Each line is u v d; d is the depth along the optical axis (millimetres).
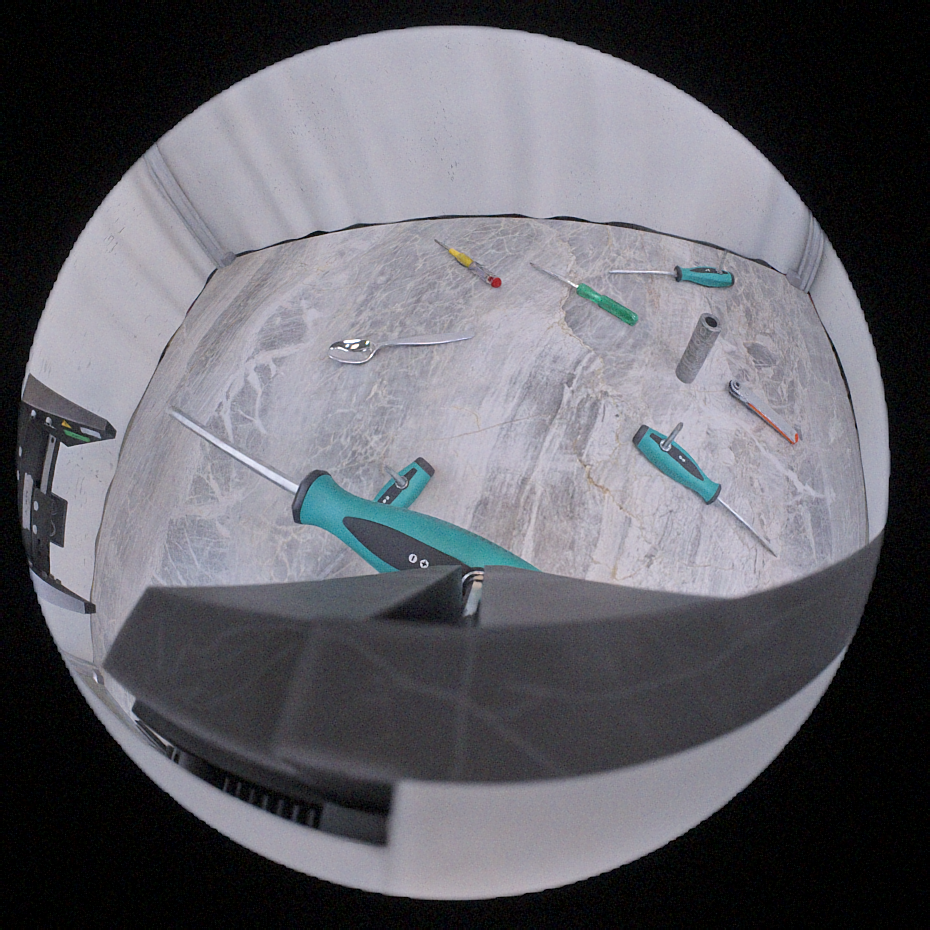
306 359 531
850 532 274
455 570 91
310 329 556
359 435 461
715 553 331
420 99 375
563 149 432
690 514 353
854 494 289
